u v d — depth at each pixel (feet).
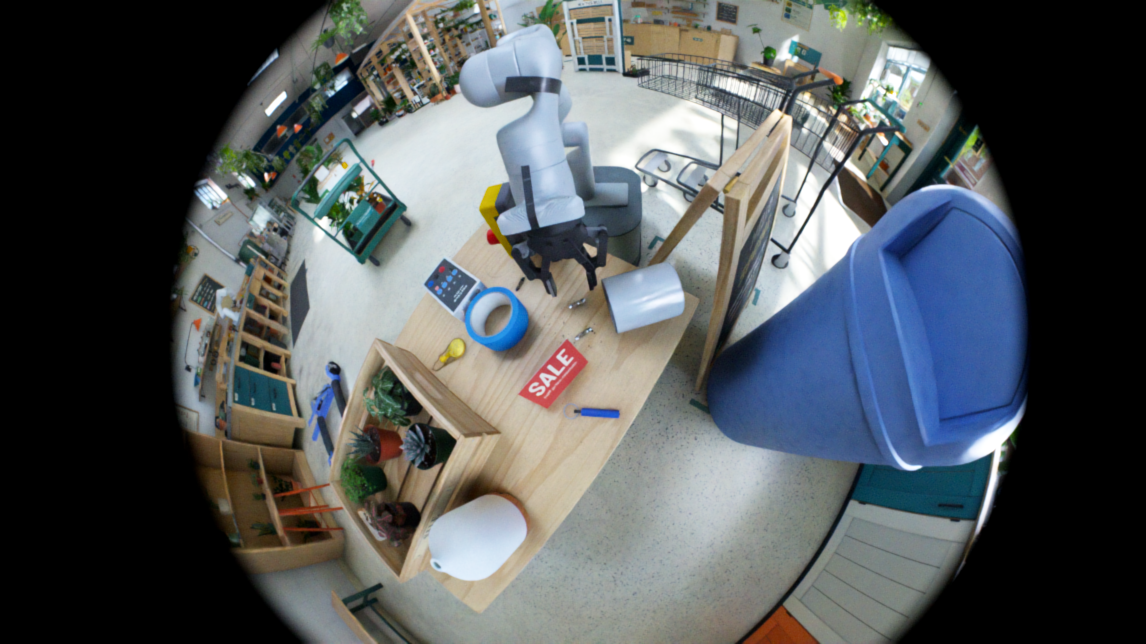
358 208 3.140
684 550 2.325
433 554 0.498
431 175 5.632
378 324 3.933
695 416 2.933
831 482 2.255
